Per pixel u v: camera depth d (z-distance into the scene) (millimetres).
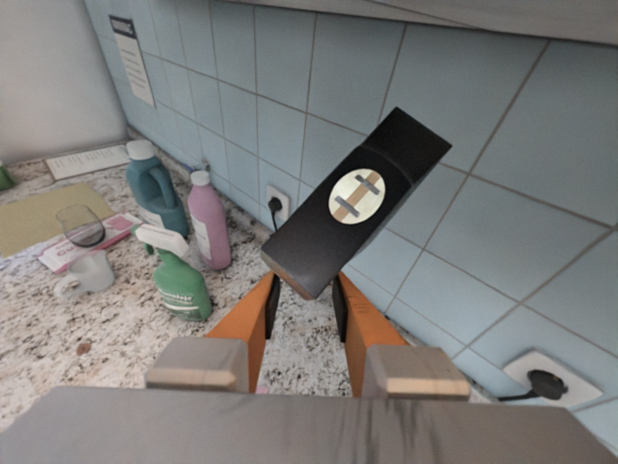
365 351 60
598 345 320
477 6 81
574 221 283
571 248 296
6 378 466
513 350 401
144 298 617
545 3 59
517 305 366
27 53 922
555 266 314
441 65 302
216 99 650
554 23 103
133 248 734
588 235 280
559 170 273
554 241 304
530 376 398
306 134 495
